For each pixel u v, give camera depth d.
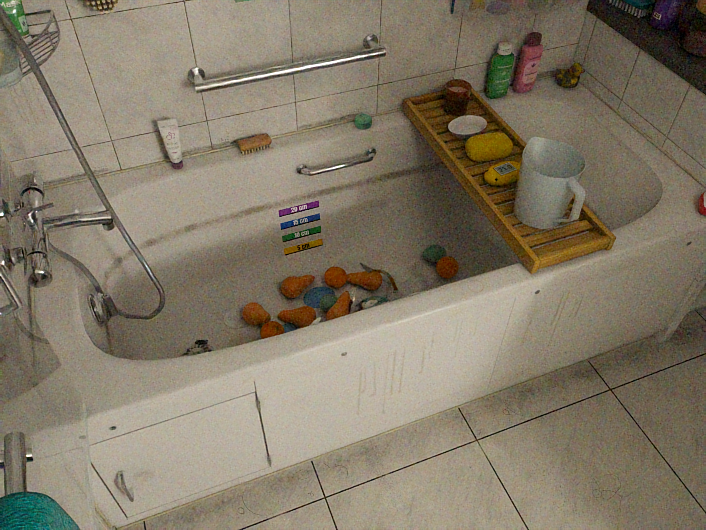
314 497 1.674
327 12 1.617
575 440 1.789
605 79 1.930
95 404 1.227
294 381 1.399
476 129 1.796
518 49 1.934
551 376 1.933
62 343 1.326
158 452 1.394
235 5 1.517
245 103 1.714
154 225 1.758
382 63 1.787
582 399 1.879
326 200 1.955
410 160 1.976
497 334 1.595
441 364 1.596
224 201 1.816
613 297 1.691
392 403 1.646
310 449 1.656
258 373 1.305
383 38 1.731
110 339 1.574
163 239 1.801
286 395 1.427
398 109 1.915
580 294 1.610
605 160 1.864
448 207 2.131
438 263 1.995
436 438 1.791
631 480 1.709
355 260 2.075
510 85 2.014
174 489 1.535
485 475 1.717
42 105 1.513
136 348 1.776
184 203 1.764
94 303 1.522
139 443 1.342
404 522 1.630
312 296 1.970
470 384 1.739
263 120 1.773
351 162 1.847
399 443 1.780
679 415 1.844
